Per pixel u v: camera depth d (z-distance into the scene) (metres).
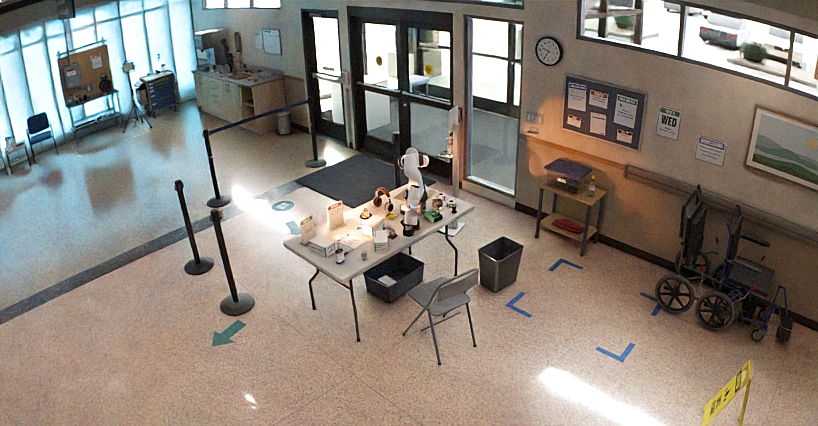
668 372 3.586
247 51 9.143
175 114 10.172
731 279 3.752
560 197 5.515
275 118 8.734
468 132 6.190
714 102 3.891
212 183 6.956
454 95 6.064
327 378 3.772
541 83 5.157
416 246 5.402
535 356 3.905
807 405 2.960
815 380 3.163
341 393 3.635
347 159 7.490
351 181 6.825
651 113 4.396
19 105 8.094
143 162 7.831
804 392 3.086
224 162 7.618
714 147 4.037
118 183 7.127
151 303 4.559
